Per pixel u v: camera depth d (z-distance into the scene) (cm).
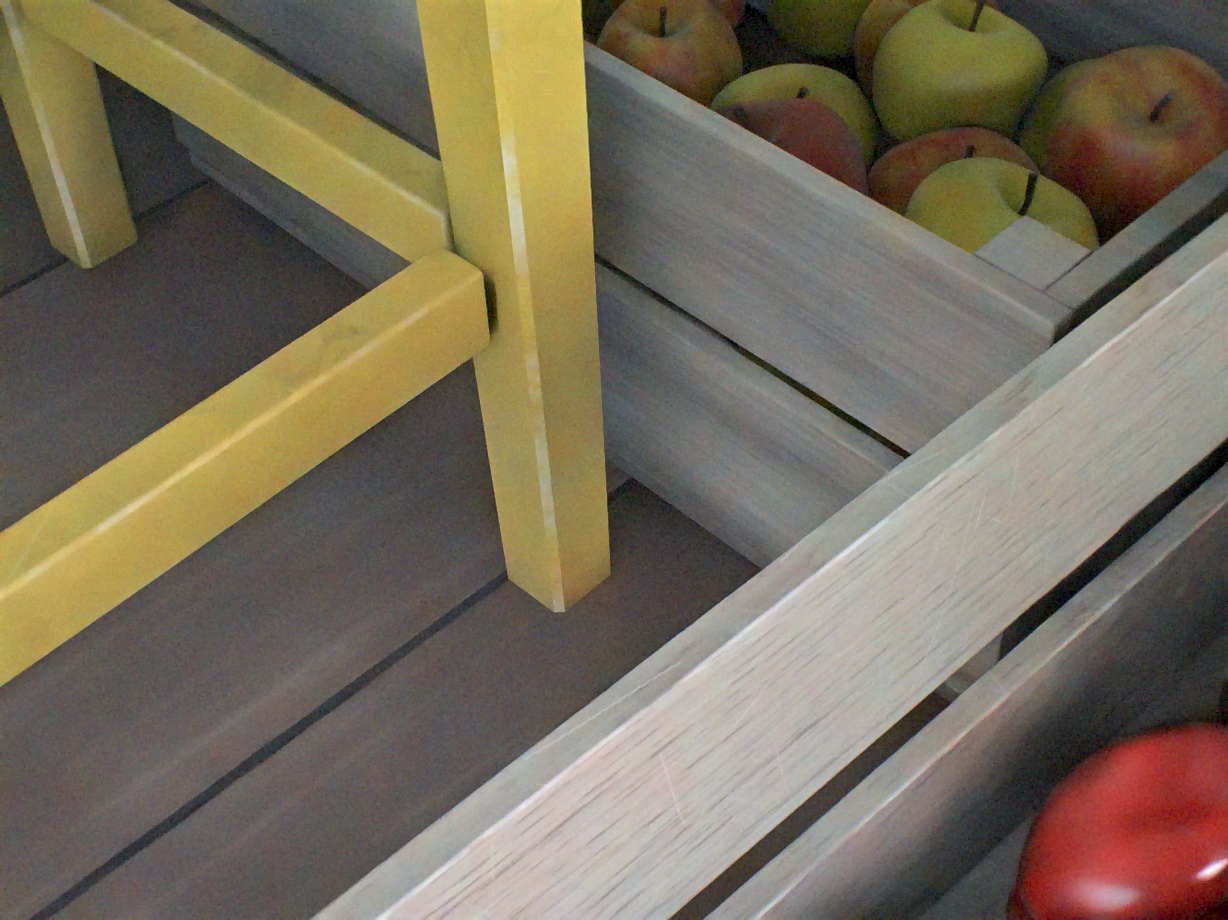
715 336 71.6
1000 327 48.8
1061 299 47.9
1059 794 49.5
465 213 53.1
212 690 61.9
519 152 50.1
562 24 48.9
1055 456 43.4
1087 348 42.3
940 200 61.9
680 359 60.6
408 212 55.9
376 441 69.5
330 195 58.8
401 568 65.2
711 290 57.3
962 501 41.1
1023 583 46.1
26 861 57.6
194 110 62.2
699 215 55.8
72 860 57.6
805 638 39.1
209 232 78.2
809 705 41.0
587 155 52.3
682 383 61.3
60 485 68.5
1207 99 65.1
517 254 52.5
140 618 64.1
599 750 35.4
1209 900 47.2
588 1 81.5
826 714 41.9
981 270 48.8
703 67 76.0
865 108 73.0
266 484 50.6
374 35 63.9
